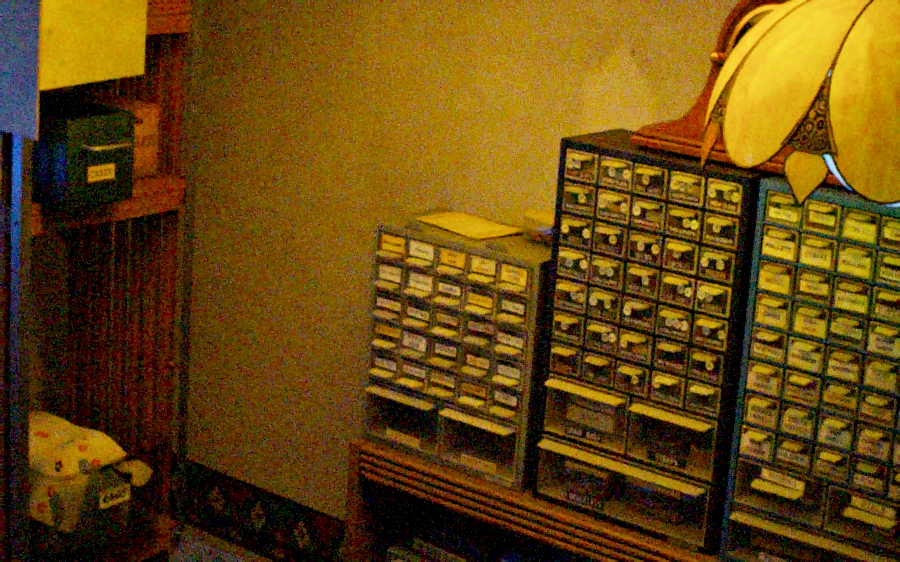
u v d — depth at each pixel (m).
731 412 2.273
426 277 2.536
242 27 3.063
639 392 2.333
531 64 2.696
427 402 2.691
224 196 3.145
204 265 3.201
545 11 2.667
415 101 2.846
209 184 3.165
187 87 3.167
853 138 1.624
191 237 2.776
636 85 2.585
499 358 2.493
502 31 2.721
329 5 2.932
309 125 2.995
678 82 2.541
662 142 2.289
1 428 2.542
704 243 2.245
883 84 1.622
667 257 2.299
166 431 2.864
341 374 3.027
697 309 2.269
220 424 3.233
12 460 2.536
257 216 3.101
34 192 2.481
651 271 2.393
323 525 3.104
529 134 2.717
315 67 2.969
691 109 2.261
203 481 3.283
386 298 2.629
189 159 2.738
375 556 2.722
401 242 2.555
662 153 2.300
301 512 3.134
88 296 2.935
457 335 2.549
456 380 2.560
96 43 2.470
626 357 2.349
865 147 1.617
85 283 2.935
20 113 2.393
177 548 2.646
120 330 2.898
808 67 1.674
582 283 2.371
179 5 2.655
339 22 2.923
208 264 3.194
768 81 1.701
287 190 3.047
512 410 2.520
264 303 3.119
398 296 2.584
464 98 2.784
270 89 3.040
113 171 2.517
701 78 2.516
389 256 2.603
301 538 3.143
